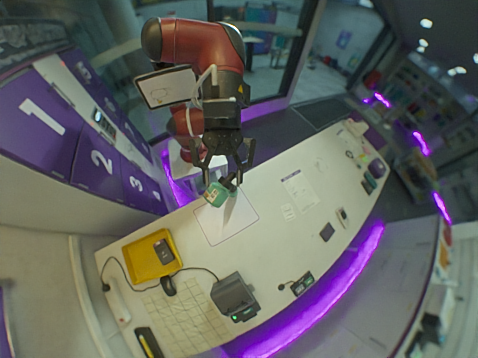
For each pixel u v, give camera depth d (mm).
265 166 644
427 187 1416
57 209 234
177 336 306
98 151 395
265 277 431
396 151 1982
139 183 695
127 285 387
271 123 2057
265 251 477
